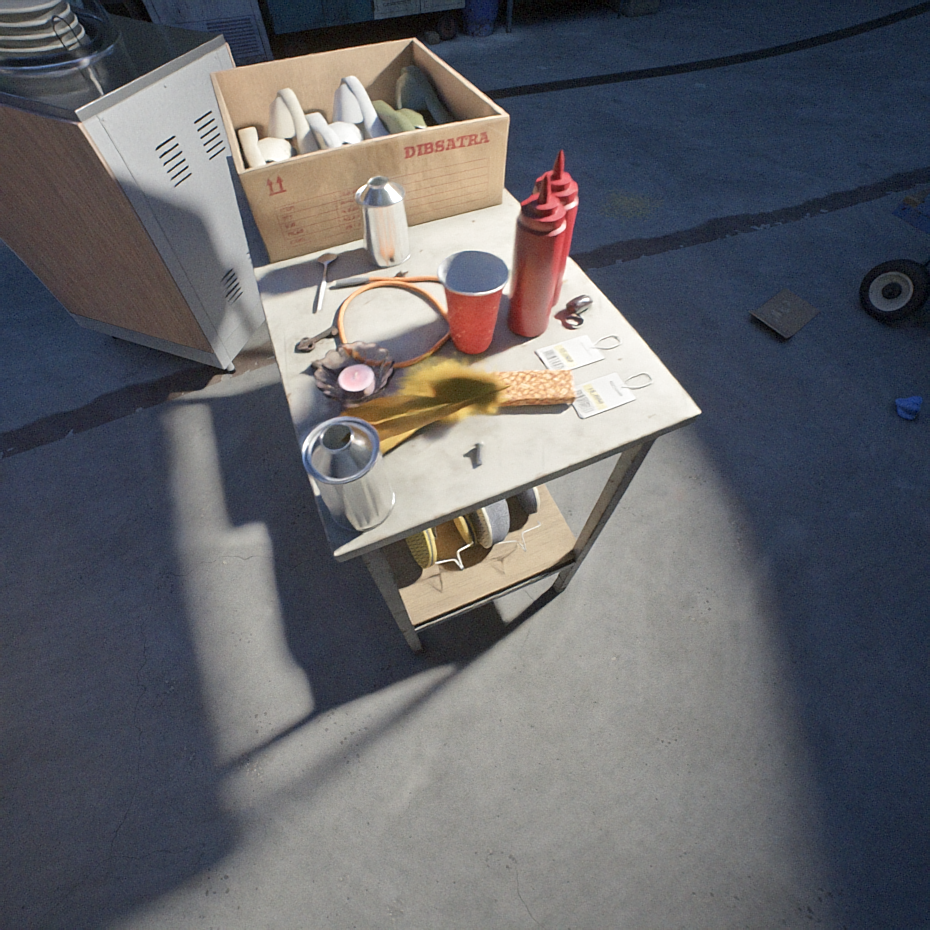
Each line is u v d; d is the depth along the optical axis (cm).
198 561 125.8
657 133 255.5
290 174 61.3
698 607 119.0
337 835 94.0
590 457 53.5
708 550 127.0
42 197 106.8
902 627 114.8
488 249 72.5
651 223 205.7
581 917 86.8
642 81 297.5
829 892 88.9
